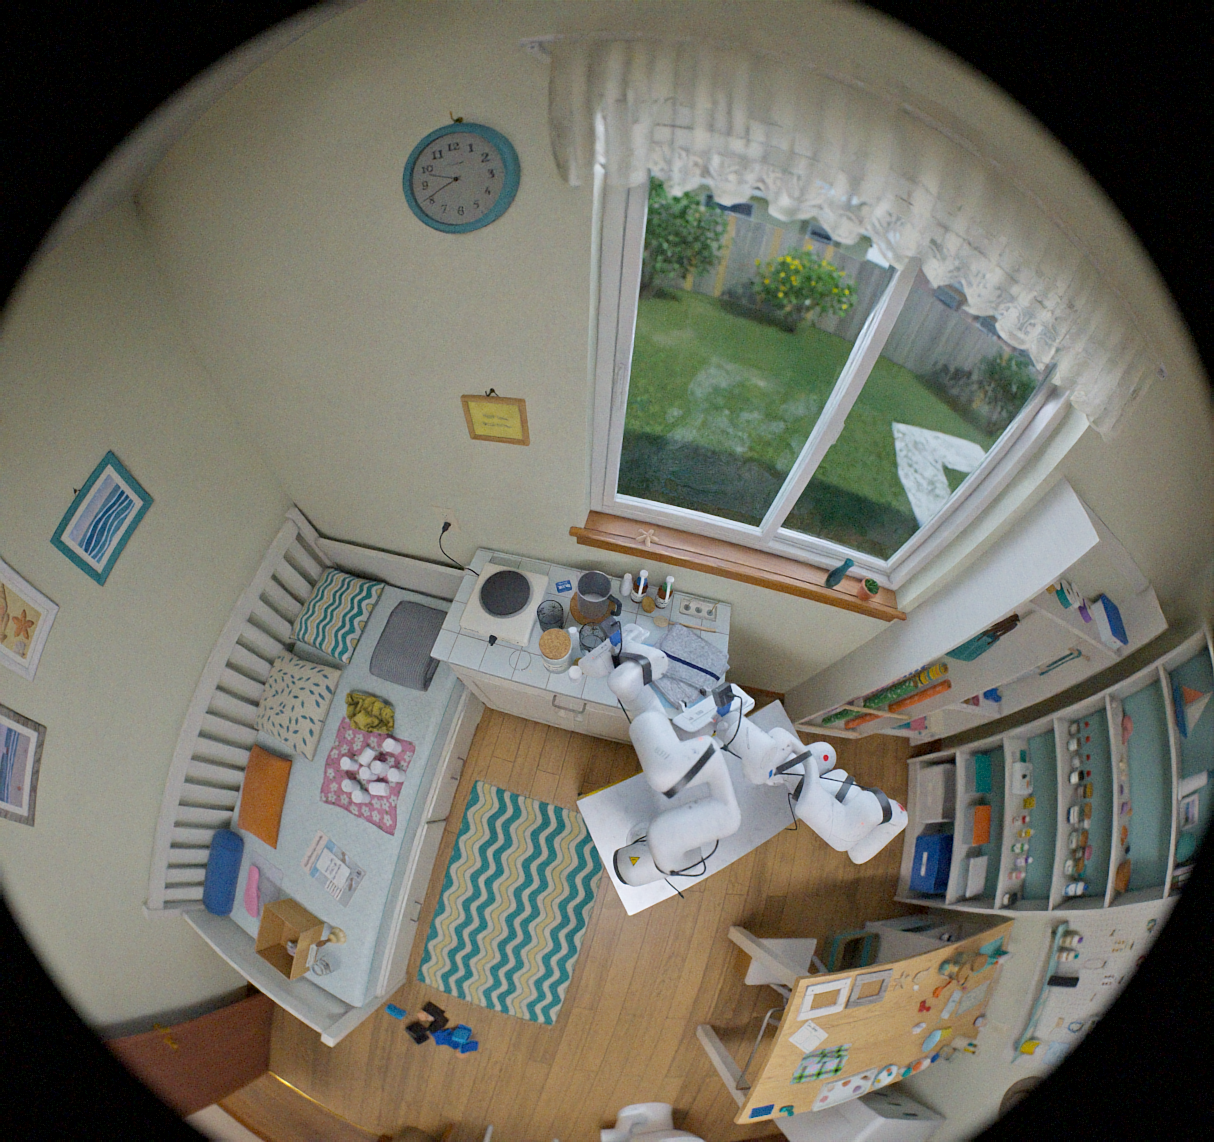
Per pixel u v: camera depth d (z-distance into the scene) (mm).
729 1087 580
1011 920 583
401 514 1266
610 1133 574
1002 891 669
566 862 1526
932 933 889
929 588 876
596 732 1683
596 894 1452
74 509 355
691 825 555
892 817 551
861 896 1356
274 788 1076
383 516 1305
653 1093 820
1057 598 523
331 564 1666
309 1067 616
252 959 667
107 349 286
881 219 235
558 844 1568
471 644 1140
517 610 1123
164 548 756
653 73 139
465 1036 952
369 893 1006
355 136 221
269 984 594
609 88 168
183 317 493
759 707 1917
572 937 1339
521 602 1132
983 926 719
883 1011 550
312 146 210
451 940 1286
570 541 1181
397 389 772
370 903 986
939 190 137
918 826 1435
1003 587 594
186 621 898
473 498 1100
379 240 432
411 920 1207
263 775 1079
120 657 598
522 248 455
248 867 947
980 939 592
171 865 669
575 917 1391
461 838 1553
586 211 384
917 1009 505
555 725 1751
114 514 518
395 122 216
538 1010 1121
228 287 456
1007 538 586
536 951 1293
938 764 1604
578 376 676
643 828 1013
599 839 1027
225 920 774
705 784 1113
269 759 1136
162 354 500
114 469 476
